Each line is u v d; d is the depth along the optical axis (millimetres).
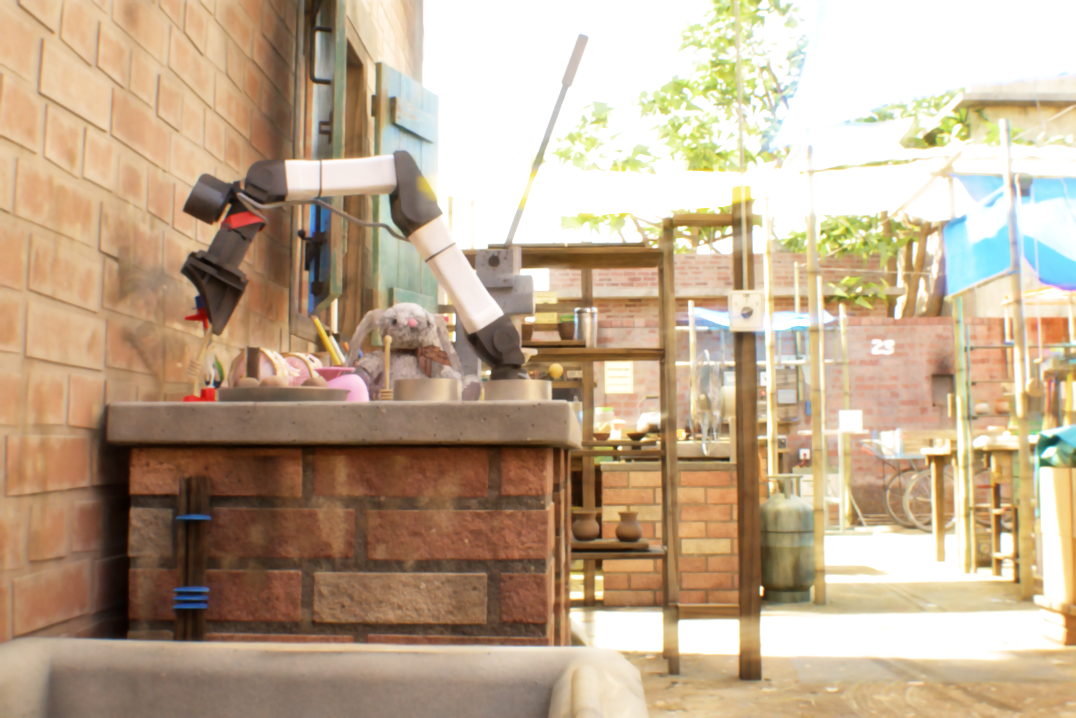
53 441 1521
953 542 9637
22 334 1443
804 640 4732
